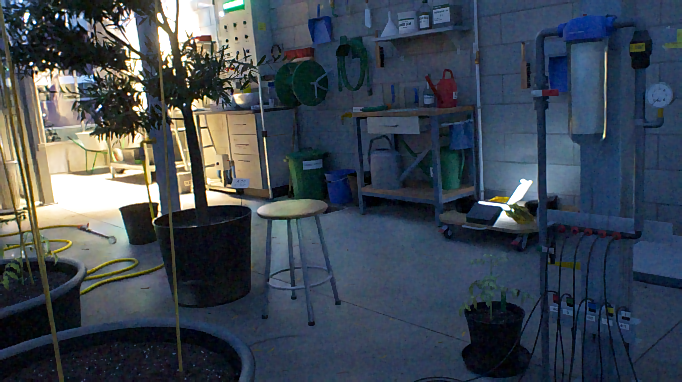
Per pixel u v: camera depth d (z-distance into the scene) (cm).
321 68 517.0
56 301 211.3
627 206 171.2
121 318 279.7
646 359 202.0
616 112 163.8
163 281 331.1
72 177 847.2
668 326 225.5
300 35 546.5
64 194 689.3
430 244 361.9
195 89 233.1
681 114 319.0
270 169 554.0
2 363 157.9
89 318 283.0
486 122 412.4
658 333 220.4
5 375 158.5
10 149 712.4
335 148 538.1
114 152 837.0
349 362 217.1
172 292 292.4
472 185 423.7
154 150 394.7
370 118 431.7
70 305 221.1
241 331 253.2
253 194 576.4
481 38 403.3
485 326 196.6
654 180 335.5
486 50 402.1
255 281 318.3
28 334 202.3
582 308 173.1
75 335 169.5
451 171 413.9
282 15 561.2
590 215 174.2
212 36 661.5
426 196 404.3
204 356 159.3
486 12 396.9
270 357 226.3
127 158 788.5
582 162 173.8
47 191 622.3
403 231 398.0
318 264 339.6
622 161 166.3
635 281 274.2
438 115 389.3
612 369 178.3
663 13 316.8
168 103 253.3
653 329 224.0
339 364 216.2
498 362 199.5
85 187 733.7
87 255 401.7
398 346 227.0
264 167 549.2
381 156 433.2
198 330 166.7
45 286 118.4
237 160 574.1
